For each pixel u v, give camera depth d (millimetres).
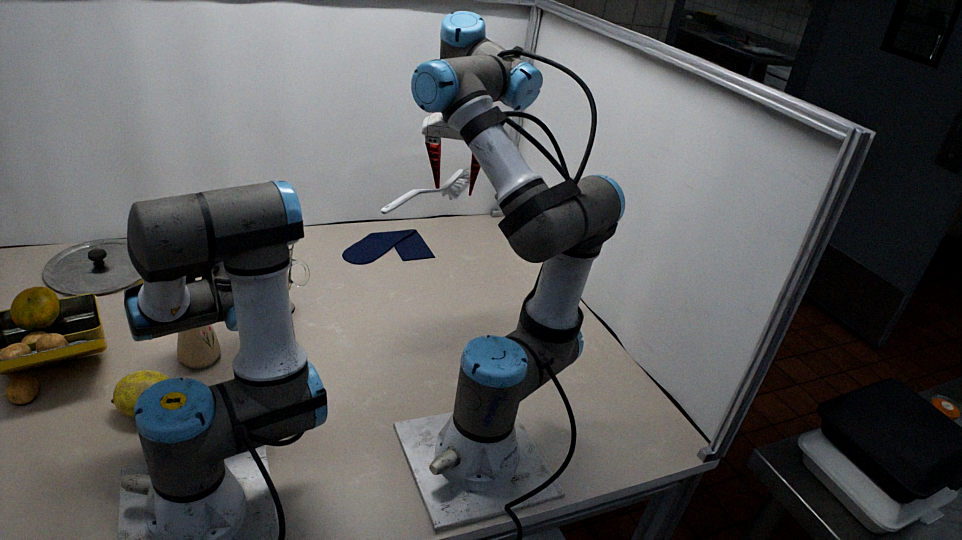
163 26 1149
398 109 1431
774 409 2397
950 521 879
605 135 1239
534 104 1488
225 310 808
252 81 1274
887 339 2854
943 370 2784
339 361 1087
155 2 1121
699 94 988
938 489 781
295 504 819
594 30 1239
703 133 986
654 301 1136
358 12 1283
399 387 1051
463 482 867
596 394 1103
